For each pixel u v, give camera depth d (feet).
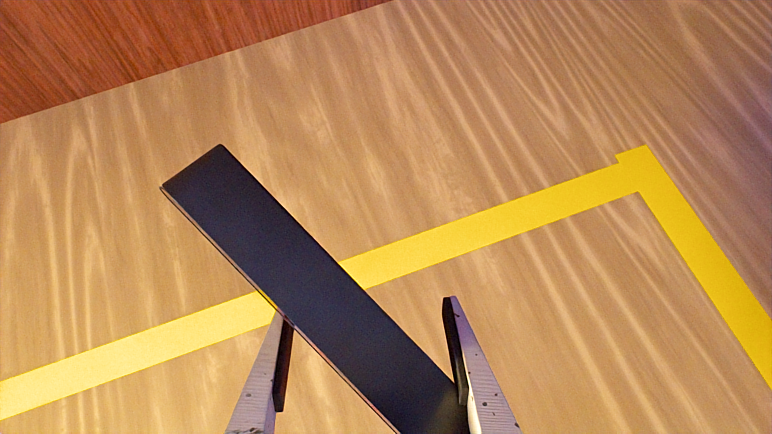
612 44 1.399
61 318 1.173
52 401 1.091
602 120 1.294
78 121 1.426
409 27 1.484
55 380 1.110
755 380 1.003
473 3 1.506
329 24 1.514
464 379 0.423
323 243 1.204
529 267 1.139
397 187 1.255
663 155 1.237
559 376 1.034
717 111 1.279
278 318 0.478
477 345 0.447
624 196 1.197
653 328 1.061
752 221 1.146
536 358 1.053
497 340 1.075
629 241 1.148
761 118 1.260
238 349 1.109
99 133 1.401
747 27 1.388
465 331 0.462
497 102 1.343
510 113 1.325
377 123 1.344
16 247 1.264
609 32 1.418
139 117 1.415
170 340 1.129
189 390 1.079
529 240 1.167
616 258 1.133
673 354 1.036
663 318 1.068
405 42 1.460
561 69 1.375
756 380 1.003
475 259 1.158
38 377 1.116
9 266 1.242
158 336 1.135
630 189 1.203
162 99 1.437
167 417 1.059
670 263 1.119
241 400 0.401
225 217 0.419
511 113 1.325
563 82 1.355
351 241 1.201
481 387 0.410
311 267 0.424
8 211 1.312
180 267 1.206
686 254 1.123
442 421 0.422
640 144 1.255
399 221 1.214
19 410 1.088
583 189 1.213
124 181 1.325
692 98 1.302
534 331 1.077
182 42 1.422
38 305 1.191
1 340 1.161
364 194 1.253
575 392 1.019
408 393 0.421
